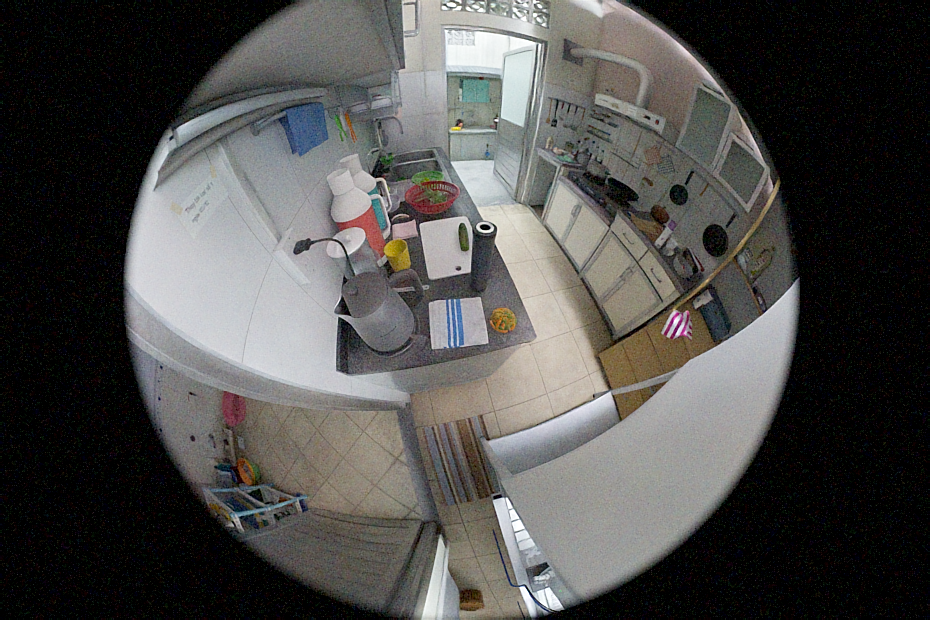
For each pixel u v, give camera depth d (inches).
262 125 6.03
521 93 55.82
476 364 27.80
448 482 33.71
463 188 41.86
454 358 21.39
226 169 4.70
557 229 75.59
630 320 45.65
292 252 12.42
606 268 53.35
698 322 22.07
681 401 9.58
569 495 7.16
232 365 6.26
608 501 4.55
